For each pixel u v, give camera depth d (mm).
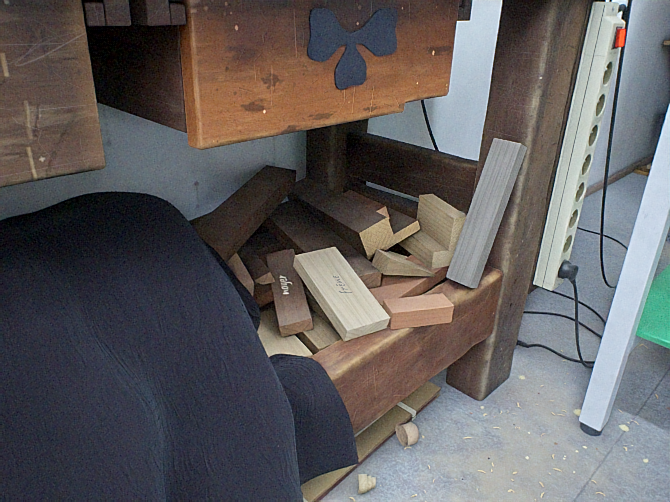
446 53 706
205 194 1204
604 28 905
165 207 658
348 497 919
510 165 898
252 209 997
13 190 923
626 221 2124
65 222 605
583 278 1675
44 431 474
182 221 652
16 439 470
